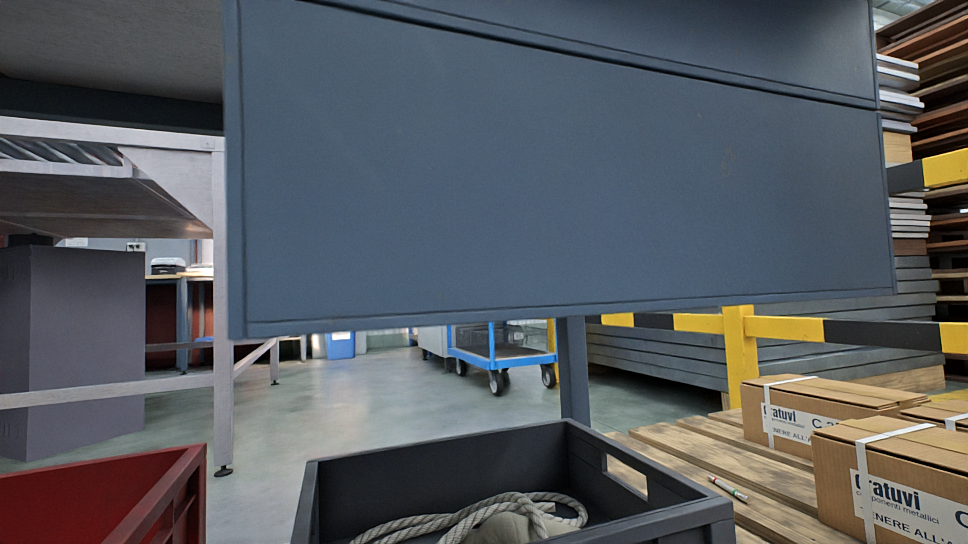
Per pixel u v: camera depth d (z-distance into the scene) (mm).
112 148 1524
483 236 196
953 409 841
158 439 1849
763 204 267
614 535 359
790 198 277
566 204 214
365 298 174
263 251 162
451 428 1794
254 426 1967
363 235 176
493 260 197
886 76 2123
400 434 1746
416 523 569
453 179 192
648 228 232
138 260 2033
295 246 166
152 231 2454
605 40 230
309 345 4584
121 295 1963
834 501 723
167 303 4226
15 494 424
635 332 2201
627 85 233
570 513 587
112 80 519
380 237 178
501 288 197
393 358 3989
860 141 308
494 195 199
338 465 554
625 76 233
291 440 1739
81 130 1337
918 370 2087
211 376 1422
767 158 271
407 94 187
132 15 407
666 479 466
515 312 199
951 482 593
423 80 190
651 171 236
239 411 2260
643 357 2155
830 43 303
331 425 1920
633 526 367
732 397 1499
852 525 700
